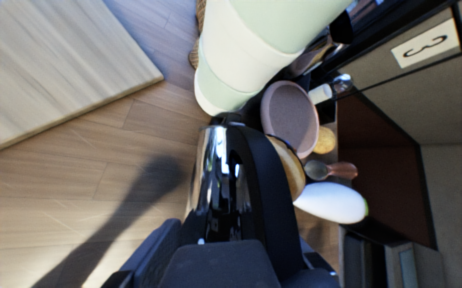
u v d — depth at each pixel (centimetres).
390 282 66.6
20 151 9.5
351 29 15.3
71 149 10.7
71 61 10.7
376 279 92.2
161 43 15.2
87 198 10.8
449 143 82.9
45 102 9.7
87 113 11.4
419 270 80.8
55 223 9.8
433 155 87.4
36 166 9.7
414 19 29.6
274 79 20.6
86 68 11.1
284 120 16.9
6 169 9.1
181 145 14.7
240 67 7.2
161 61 14.9
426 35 13.3
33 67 9.7
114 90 11.8
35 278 9.1
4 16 9.4
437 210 81.1
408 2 28.9
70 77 10.5
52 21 10.5
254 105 20.6
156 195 13.0
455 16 11.6
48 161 10.0
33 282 9.0
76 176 10.6
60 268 9.6
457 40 13.0
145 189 12.6
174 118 14.7
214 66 8.1
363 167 120.3
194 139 15.5
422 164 90.6
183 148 14.8
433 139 81.8
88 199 10.8
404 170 97.3
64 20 10.8
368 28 35.5
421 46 14.2
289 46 5.8
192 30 17.3
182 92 15.6
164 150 13.8
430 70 39.0
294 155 10.4
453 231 75.0
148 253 6.0
